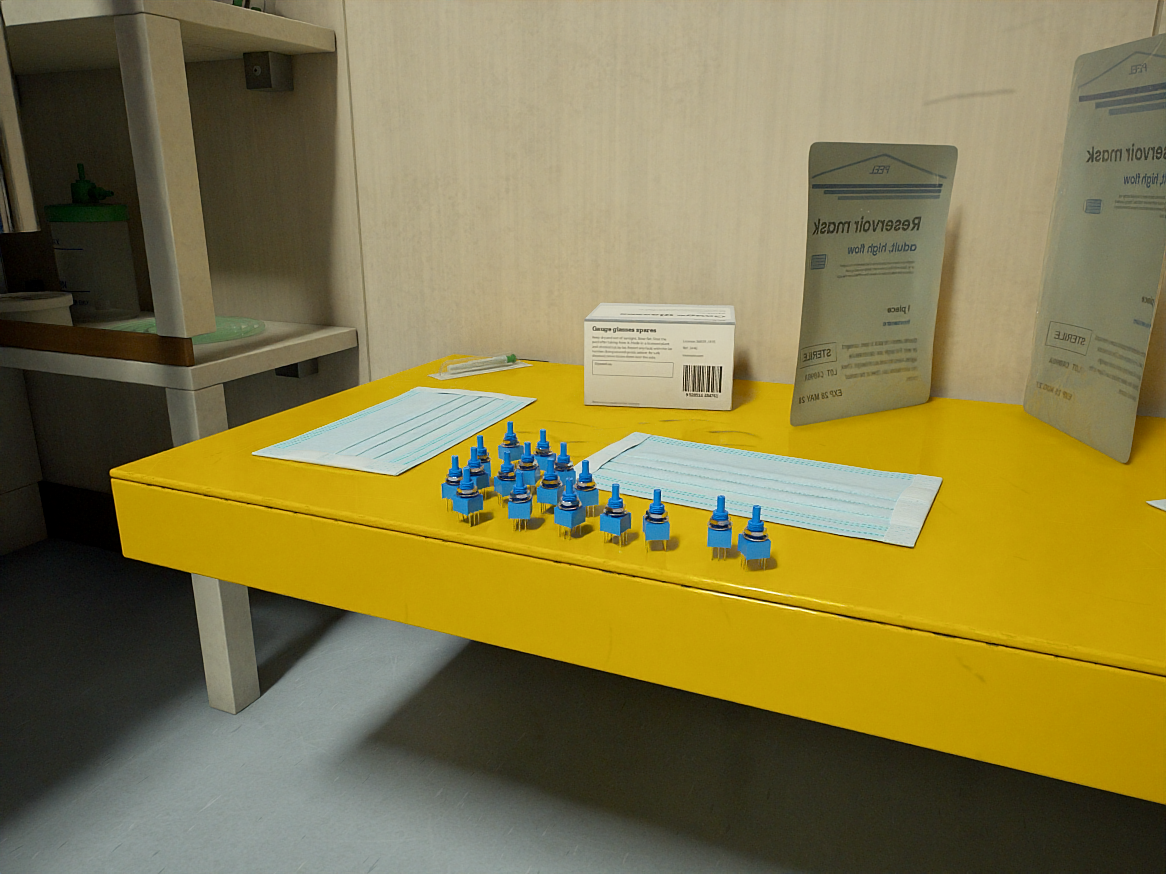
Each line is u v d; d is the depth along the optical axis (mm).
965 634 297
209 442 506
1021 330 587
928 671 305
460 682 770
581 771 654
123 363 666
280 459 475
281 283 838
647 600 345
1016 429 531
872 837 588
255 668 738
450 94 713
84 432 1016
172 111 599
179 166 610
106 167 892
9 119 486
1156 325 555
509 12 675
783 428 534
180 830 595
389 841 585
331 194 787
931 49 566
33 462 1054
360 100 749
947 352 610
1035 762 298
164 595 933
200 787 637
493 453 485
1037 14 538
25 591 942
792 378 659
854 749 679
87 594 935
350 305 811
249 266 849
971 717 303
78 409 1010
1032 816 607
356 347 821
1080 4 528
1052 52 540
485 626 382
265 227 828
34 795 629
